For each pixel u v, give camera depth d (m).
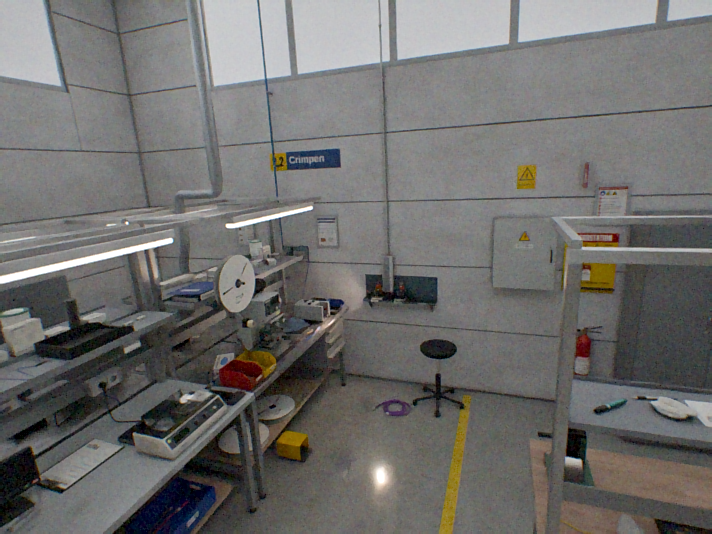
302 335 3.385
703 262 1.055
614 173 3.165
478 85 3.330
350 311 4.265
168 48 4.210
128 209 4.579
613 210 3.225
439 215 3.702
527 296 3.620
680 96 2.913
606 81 3.036
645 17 2.907
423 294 3.941
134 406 2.442
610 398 1.388
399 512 2.641
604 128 3.114
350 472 3.013
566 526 1.497
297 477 2.990
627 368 3.162
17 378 1.751
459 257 3.737
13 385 1.690
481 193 3.533
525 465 2.995
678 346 2.891
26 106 3.557
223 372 2.580
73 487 1.813
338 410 3.802
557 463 1.326
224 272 2.489
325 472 3.025
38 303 3.692
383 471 3.006
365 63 3.635
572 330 1.206
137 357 2.524
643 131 3.037
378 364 4.312
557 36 3.109
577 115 3.152
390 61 3.541
